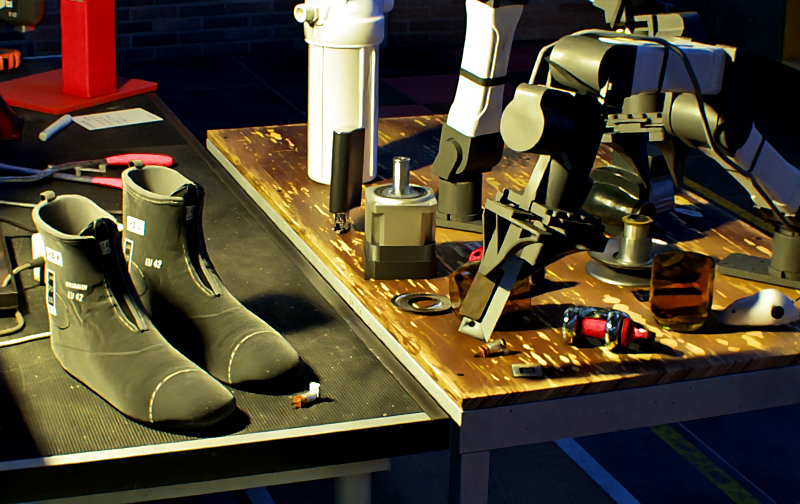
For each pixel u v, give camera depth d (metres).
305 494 2.815
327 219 2.357
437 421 1.723
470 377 1.806
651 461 3.391
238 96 6.548
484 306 1.775
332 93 2.470
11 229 2.318
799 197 2.027
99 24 3.045
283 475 1.734
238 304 1.855
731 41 7.321
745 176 1.928
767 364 1.876
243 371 1.771
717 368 1.853
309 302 2.054
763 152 1.953
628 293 2.078
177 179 1.920
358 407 1.746
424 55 7.400
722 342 1.917
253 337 1.803
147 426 1.687
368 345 1.920
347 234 2.291
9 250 2.227
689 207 2.450
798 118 6.409
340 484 1.783
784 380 1.891
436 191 2.504
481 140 2.270
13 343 1.889
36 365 1.836
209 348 1.808
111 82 3.106
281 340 1.816
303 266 2.187
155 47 7.215
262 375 1.765
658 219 2.334
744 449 3.449
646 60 1.723
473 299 1.775
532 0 7.751
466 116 2.245
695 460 3.396
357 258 2.192
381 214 2.088
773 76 7.150
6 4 2.999
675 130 1.896
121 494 1.678
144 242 1.862
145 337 1.732
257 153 2.701
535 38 7.822
